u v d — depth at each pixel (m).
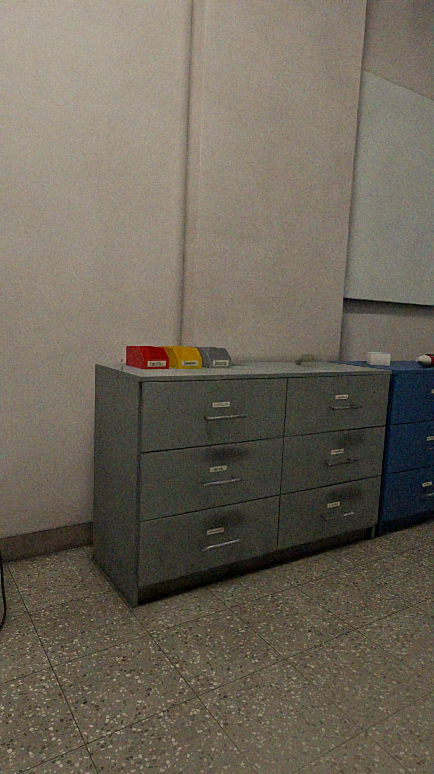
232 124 2.161
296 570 2.038
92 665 1.437
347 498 2.214
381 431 2.278
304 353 2.556
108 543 1.906
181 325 2.284
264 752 1.175
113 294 2.099
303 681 1.411
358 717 1.292
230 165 2.182
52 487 2.068
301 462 2.035
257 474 1.918
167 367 1.874
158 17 2.050
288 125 2.318
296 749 1.187
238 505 1.888
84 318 2.047
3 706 1.278
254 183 2.260
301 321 2.517
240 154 2.201
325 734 1.234
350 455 2.188
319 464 2.092
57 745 1.170
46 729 1.213
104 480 1.922
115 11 1.958
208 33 2.048
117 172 2.042
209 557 1.847
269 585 1.912
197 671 1.431
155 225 2.160
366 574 2.032
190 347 2.094
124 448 1.741
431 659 1.531
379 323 3.006
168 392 1.665
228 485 1.850
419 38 2.867
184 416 1.710
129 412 1.693
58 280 1.973
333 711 1.308
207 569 1.874
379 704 1.340
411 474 2.441
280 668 1.459
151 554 1.712
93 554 2.060
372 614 1.753
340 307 2.649
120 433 1.768
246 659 1.490
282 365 2.262
